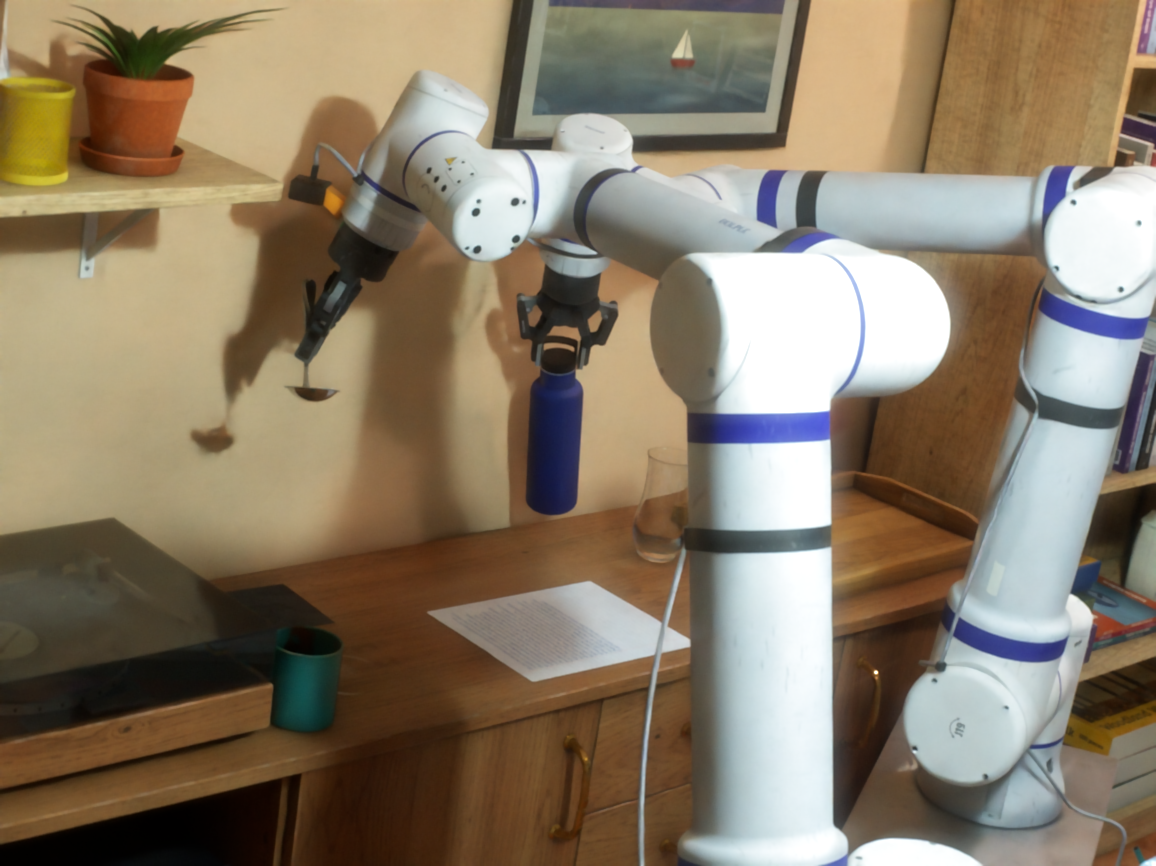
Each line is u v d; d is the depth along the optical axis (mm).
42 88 2458
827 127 3386
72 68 2476
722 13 3131
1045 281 2571
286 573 2897
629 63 3043
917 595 3166
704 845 2014
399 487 3037
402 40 2783
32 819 2197
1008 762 2657
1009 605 2638
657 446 3366
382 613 2824
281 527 2918
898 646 3160
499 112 2923
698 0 3091
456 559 3034
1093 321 2517
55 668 2313
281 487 2895
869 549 3289
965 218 2724
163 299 2670
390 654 2711
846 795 3201
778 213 2836
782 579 1983
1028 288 3426
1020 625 2637
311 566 2933
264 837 2500
